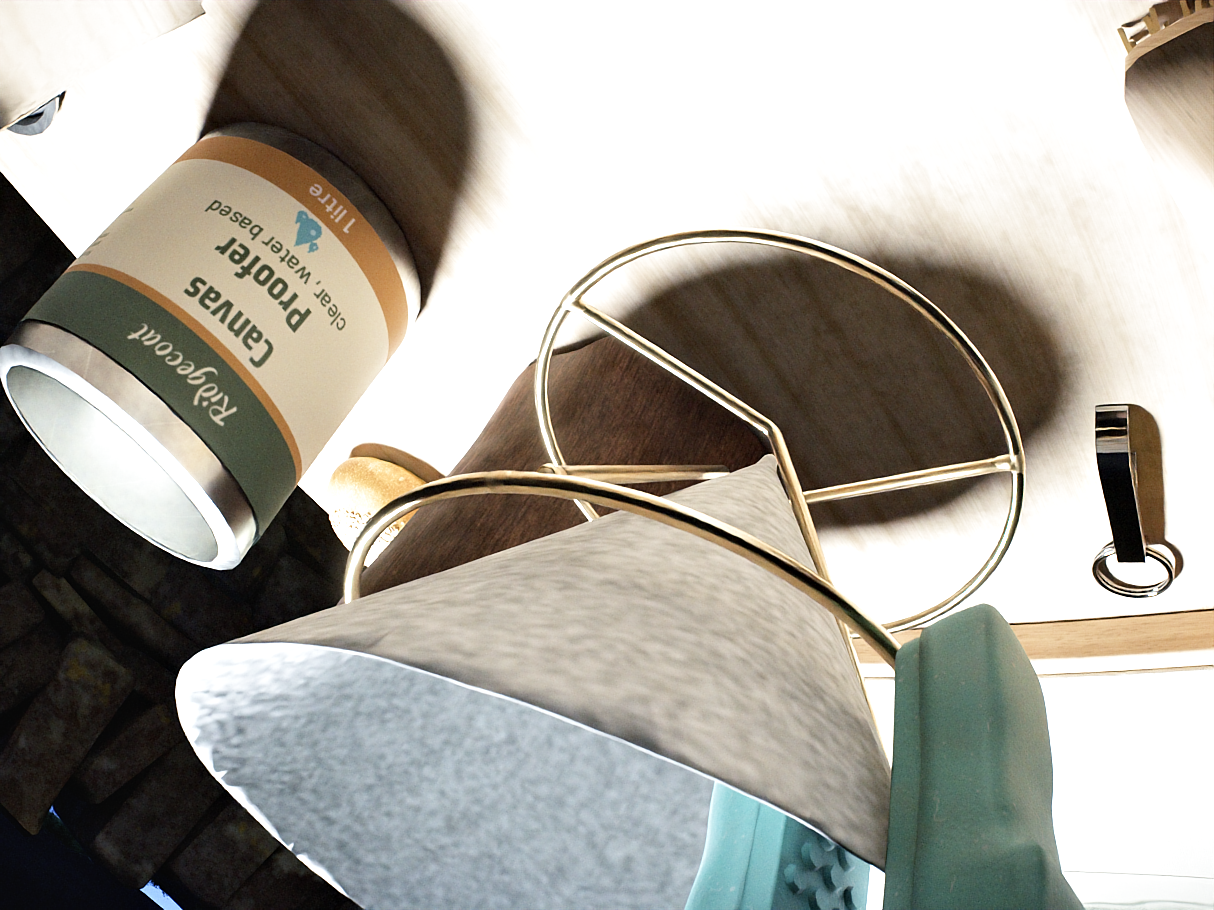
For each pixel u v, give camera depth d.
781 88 0.214
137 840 0.965
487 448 0.309
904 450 0.293
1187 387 0.221
